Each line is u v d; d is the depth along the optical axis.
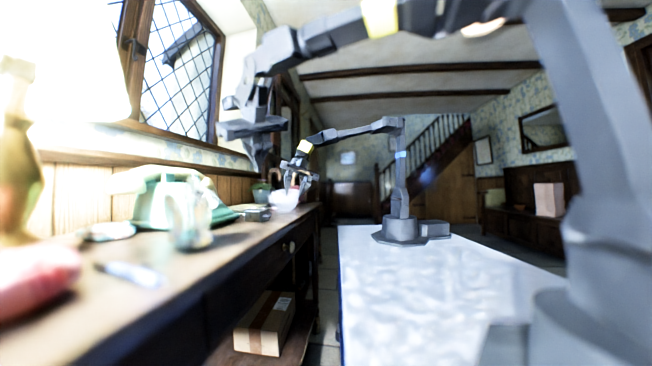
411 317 0.238
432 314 0.240
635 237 0.092
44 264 0.103
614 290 0.105
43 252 0.115
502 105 2.473
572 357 0.100
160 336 0.145
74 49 0.162
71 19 0.163
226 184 0.830
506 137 2.447
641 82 1.073
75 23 0.166
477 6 0.162
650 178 0.089
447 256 0.442
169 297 0.130
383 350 0.188
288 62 0.250
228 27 1.070
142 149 0.453
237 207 0.749
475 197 3.195
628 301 0.096
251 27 1.088
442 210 3.294
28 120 0.171
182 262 0.192
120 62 0.573
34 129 0.259
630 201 0.094
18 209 0.161
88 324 0.092
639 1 0.973
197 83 2.113
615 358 0.084
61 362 0.069
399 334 0.210
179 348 0.162
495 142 2.673
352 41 0.228
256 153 0.354
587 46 0.104
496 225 2.191
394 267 0.406
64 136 0.298
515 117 2.264
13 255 0.111
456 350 0.178
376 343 0.199
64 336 0.082
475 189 3.201
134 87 0.603
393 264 0.422
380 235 0.656
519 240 1.830
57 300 0.110
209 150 0.697
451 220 3.255
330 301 1.192
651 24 0.989
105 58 0.200
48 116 0.275
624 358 0.083
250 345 0.596
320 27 0.210
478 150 3.078
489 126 2.782
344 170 4.538
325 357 0.753
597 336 0.099
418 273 0.367
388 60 1.889
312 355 0.765
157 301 0.121
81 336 0.083
